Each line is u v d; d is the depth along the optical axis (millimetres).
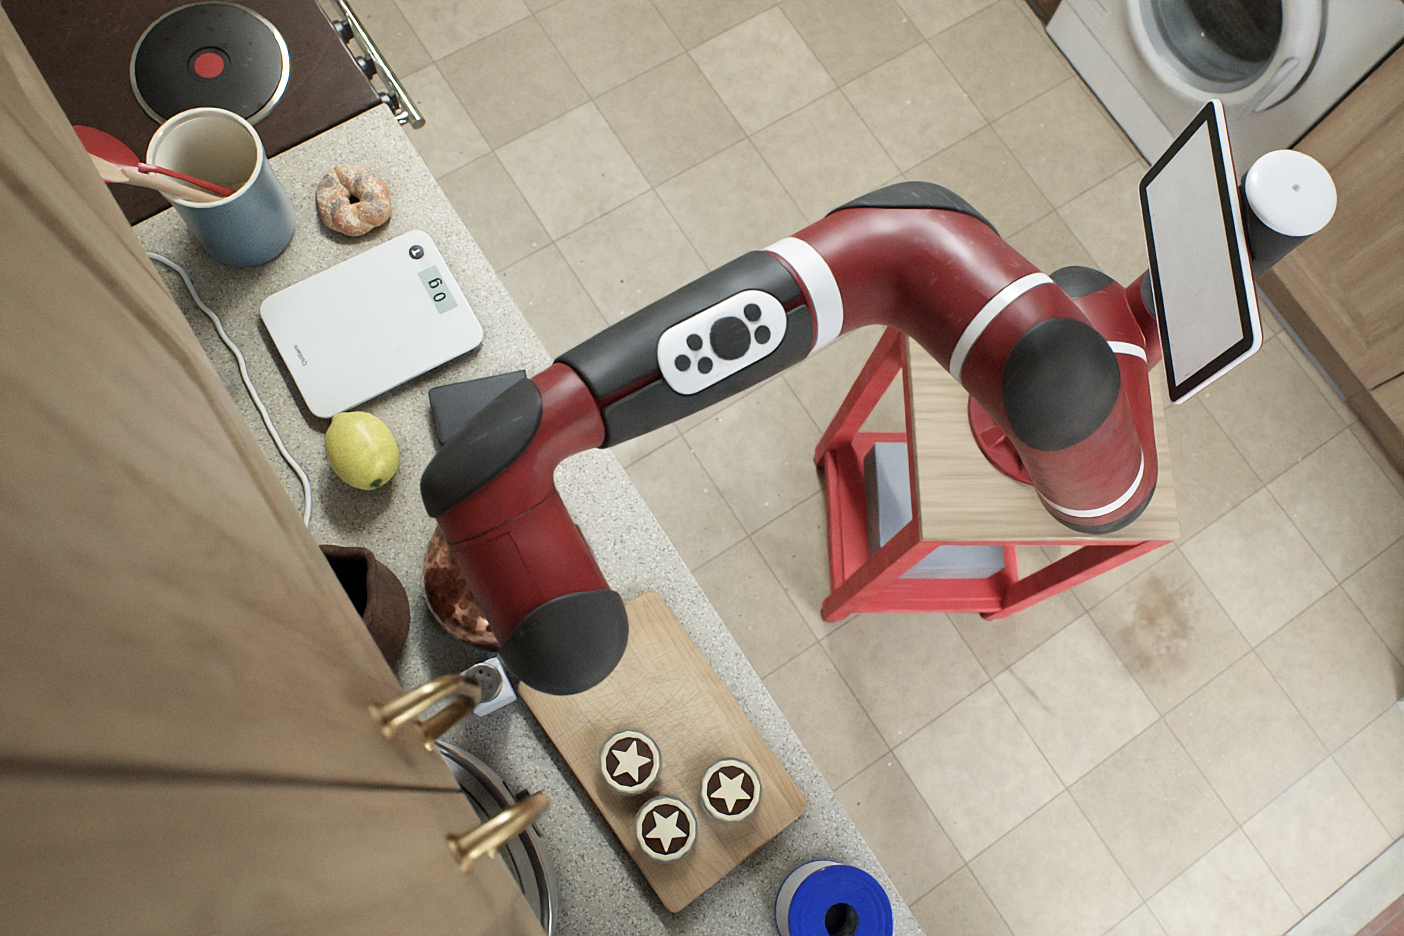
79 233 546
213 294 1348
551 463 776
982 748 2209
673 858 1196
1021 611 2288
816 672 2217
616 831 1218
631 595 1303
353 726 470
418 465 1319
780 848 1247
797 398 2360
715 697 1265
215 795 253
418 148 2424
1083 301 1211
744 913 1226
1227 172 1052
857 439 2190
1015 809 2185
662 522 2264
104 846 185
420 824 487
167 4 1447
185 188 1217
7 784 167
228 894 226
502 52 2503
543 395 774
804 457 2328
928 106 2571
